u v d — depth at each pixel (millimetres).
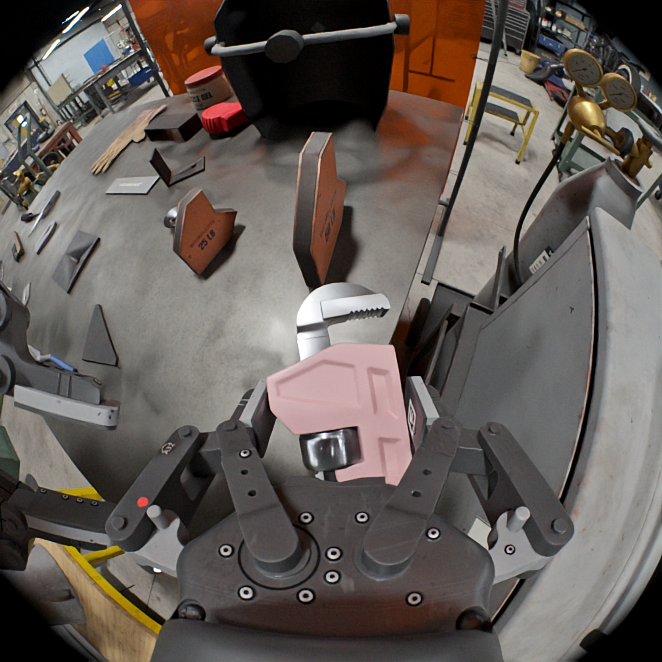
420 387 127
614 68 742
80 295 301
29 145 516
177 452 87
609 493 99
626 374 122
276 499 66
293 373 132
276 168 324
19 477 1025
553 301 236
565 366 183
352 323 249
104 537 52
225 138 368
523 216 429
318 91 369
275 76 322
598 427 119
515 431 229
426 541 56
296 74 338
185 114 370
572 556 90
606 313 143
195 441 94
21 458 1079
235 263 281
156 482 72
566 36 1496
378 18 201
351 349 136
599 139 166
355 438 129
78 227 359
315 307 144
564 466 135
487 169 1424
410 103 363
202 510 206
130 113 533
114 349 264
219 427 102
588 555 86
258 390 131
